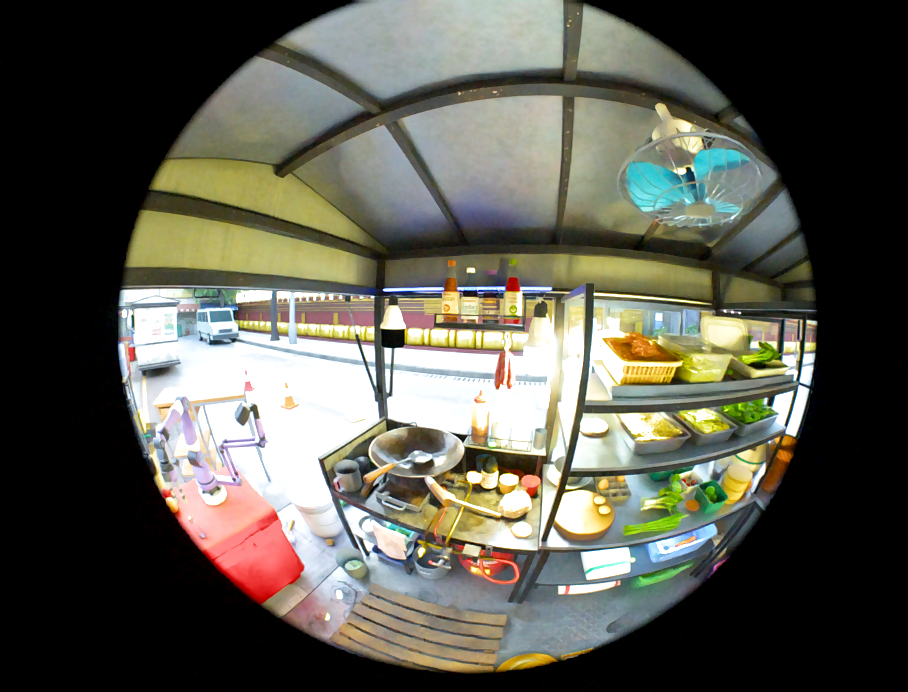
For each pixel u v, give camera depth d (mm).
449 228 1025
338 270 885
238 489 510
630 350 553
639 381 484
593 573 474
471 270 922
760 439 272
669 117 213
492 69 274
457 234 1028
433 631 352
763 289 562
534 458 970
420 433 1075
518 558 823
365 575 641
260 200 491
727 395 345
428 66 256
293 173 580
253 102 169
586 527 502
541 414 3702
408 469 868
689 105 175
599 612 347
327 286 804
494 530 607
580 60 198
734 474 356
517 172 633
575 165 552
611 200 664
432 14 109
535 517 657
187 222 245
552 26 121
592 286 451
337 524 907
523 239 1061
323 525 796
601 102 308
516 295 869
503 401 922
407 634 320
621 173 290
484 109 407
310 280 720
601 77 232
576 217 817
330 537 845
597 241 959
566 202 740
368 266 1077
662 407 413
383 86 300
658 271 804
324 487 972
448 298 938
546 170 602
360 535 769
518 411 888
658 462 416
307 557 628
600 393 504
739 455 466
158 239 164
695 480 529
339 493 708
